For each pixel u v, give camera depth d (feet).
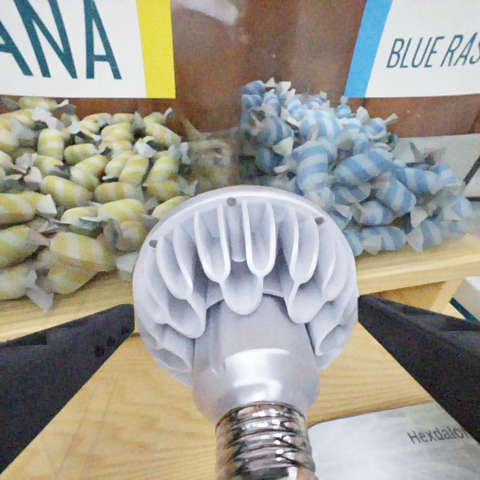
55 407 0.242
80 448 0.737
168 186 0.746
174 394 0.840
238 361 0.311
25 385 0.212
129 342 0.954
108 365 0.893
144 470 0.709
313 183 0.616
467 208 0.774
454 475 0.699
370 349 0.985
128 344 0.949
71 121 1.073
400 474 0.685
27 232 0.574
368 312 0.365
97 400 0.818
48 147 0.881
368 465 0.689
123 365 0.896
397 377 0.917
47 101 1.061
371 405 0.849
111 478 0.697
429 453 0.720
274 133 0.749
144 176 0.816
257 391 0.300
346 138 0.698
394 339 0.302
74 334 0.280
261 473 0.252
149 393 0.839
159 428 0.774
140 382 0.860
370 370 0.929
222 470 0.268
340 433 0.733
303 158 0.631
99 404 0.811
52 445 0.741
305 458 0.269
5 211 0.562
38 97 1.066
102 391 0.836
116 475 0.701
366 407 0.844
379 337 0.337
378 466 0.690
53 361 0.240
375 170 0.618
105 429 0.767
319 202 0.619
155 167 0.833
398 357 0.295
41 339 0.293
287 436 0.274
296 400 0.308
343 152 0.736
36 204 0.628
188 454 0.735
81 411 0.796
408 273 0.775
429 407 0.795
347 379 0.903
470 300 1.167
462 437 0.752
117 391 0.838
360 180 0.637
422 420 0.770
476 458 0.729
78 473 0.704
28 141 0.869
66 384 0.256
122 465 0.714
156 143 0.902
